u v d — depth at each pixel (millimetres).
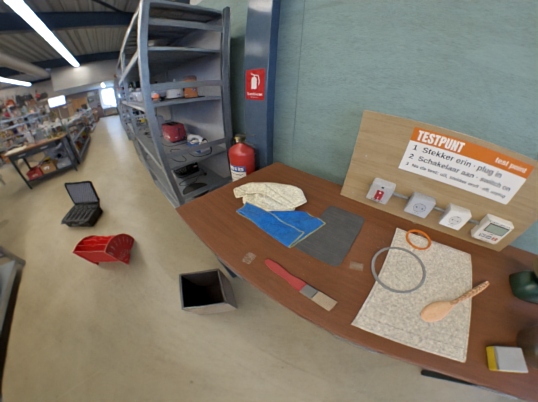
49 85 4089
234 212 580
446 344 130
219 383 268
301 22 683
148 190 1797
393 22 466
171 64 1127
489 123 424
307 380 327
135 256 958
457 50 383
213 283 888
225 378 303
